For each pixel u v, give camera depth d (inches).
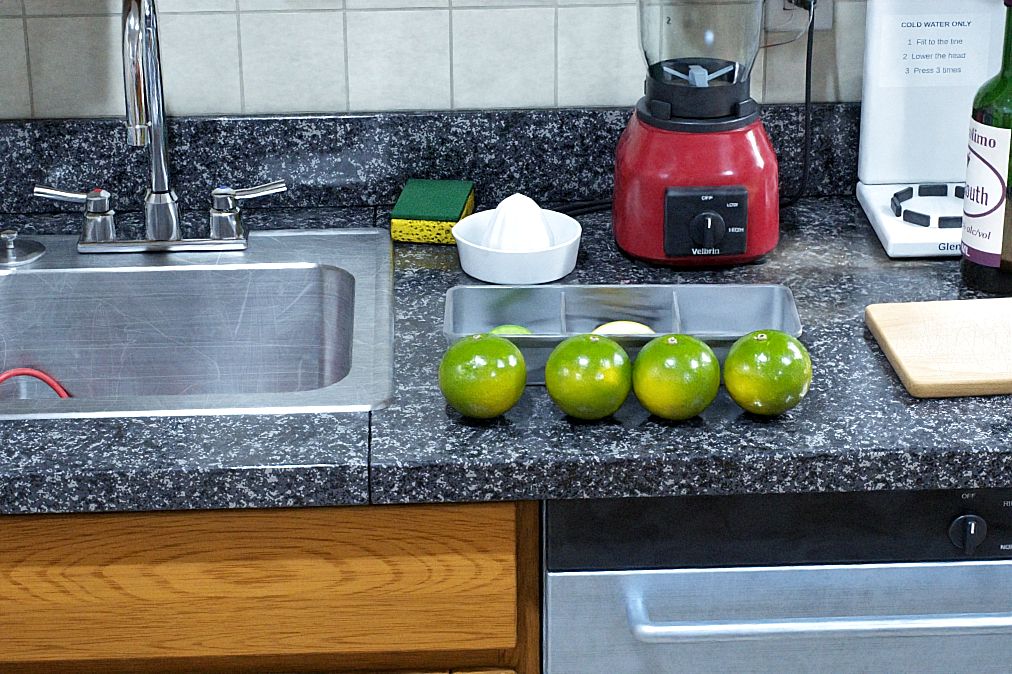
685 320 82.34
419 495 73.97
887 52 92.05
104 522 74.82
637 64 94.14
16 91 93.55
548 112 94.32
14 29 92.55
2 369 90.02
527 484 73.96
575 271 88.64
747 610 76.91
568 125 94.54
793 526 75.74
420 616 76.64
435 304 85.70
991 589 76.96
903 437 74.88
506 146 94.79
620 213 89.20
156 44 87.89
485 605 76.57
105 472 73.23
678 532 75.66
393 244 91.39
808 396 77.88
